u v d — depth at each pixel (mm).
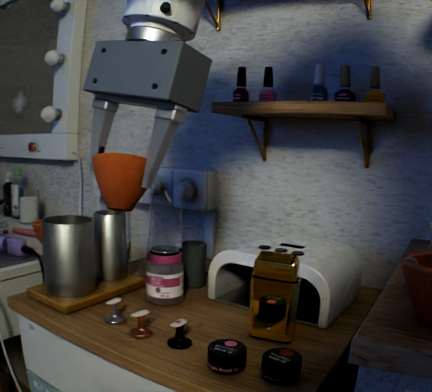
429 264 346
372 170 724
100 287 635
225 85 866
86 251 591
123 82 432
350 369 576
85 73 1091
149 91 412
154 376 428
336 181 762
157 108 429
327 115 664
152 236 1007
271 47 804
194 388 400
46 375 573
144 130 992
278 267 494
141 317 505
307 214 797
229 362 419
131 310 588
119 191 437
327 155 766
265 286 502
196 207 875
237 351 429
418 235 688
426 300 302
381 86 700
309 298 651
